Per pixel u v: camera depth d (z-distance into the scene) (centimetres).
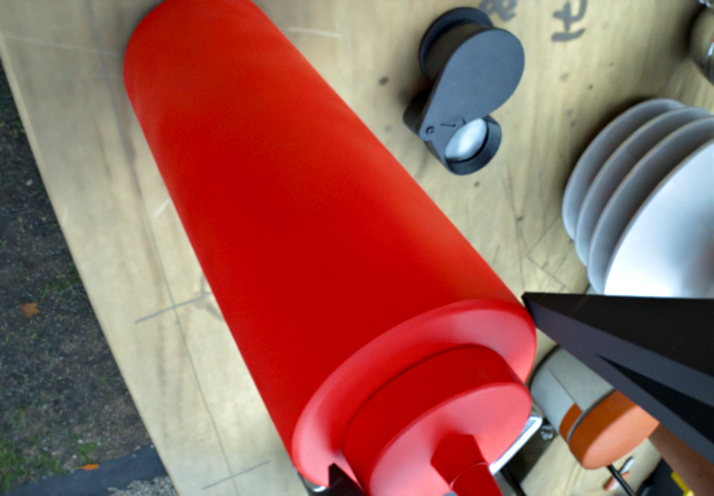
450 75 27.1
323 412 12.5
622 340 11.8
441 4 27.3
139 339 31.4
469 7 27.8
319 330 12.7
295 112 16.7
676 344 11.0
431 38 27.8
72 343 141.1
